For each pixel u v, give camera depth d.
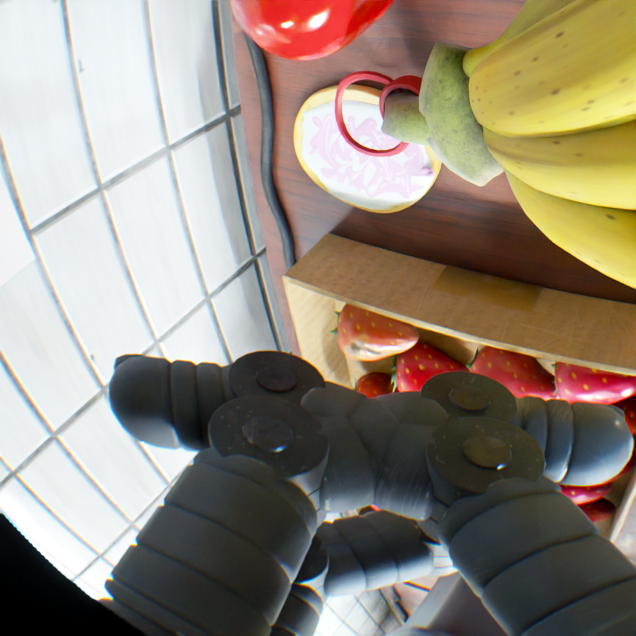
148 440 0.064
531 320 0.246
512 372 0.250
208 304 0.305
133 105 0.246
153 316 0.259
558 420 0.085
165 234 0.271
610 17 0.114
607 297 0.260
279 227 0.308
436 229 0.279
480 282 0.269
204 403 0.070
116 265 0.235
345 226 0.298
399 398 0.083
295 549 0.050
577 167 0.129
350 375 0.331
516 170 0.148
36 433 0.158
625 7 0.112
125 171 0.243
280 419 0.070
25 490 0.127
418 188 0.264
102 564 0.154
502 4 0.234
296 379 0.080
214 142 0.307
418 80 0.226
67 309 0.200
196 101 0.290
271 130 0.289
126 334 0.238
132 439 0.227
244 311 0.339
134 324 0.244
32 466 0.144
